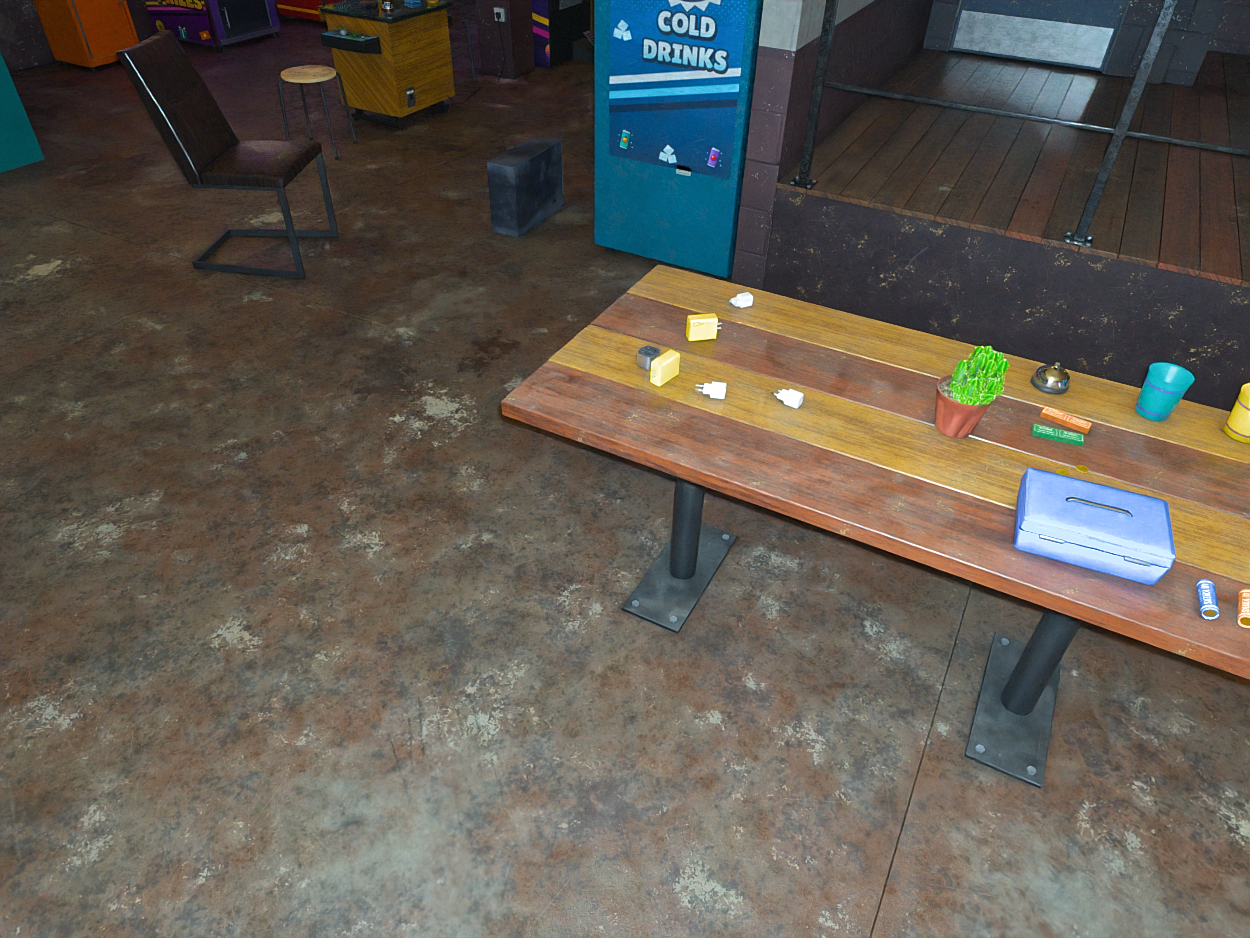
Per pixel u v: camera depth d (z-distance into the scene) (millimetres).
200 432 2995
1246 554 1557
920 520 1607
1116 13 4826
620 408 1867
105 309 3648
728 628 2363
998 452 1777
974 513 1626
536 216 4416
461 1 8680
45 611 2351
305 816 1911
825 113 3858
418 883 1802
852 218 3469
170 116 3526
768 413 1866
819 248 3610
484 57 6538
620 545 2607
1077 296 3222
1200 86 4852
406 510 2707
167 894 1772
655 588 2457
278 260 4048
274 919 1739
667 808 1946
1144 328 3172
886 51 4537
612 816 1928
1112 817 1956
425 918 1747
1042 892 1819
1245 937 1758
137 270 3934
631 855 1860
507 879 1813
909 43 4993
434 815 1920
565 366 1994
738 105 3448
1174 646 1415
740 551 2600
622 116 3720
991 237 3251
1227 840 1920
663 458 1739
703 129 3576
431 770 2006
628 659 2272
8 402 3106
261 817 1906
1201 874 1858
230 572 2481
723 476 1694
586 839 1885
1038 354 3417
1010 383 1984
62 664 2215
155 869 1811
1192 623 1424
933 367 2030
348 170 4972
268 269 3902
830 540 2647
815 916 1769
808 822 1929
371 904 1766
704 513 2730
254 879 1800
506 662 2254
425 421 3078
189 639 2288
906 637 2354
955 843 1899
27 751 2019
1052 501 1533
